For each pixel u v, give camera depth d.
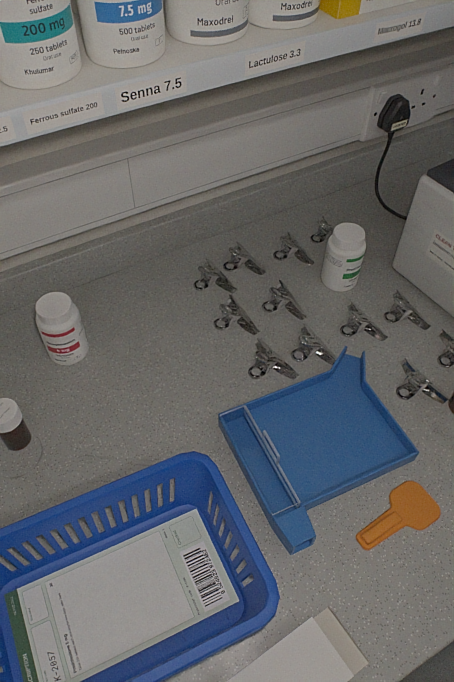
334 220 0.912
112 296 0.800
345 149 0.929
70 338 0.684
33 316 0.775
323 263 0.801
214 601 0.535
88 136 0.678
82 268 0.793
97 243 0.783
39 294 0.786
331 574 0.556
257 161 0.787
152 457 0.638
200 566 0.556
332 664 0.483
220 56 0.447
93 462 0.634
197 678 0.498
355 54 0.798
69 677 0.493
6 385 0.701
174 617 0.526
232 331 0.759
